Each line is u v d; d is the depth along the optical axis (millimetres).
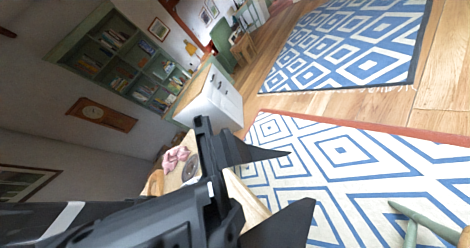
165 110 1785
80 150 1495
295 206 95
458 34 643
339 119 809
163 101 1938
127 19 1420
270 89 1516
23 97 1232
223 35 2279
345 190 616
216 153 80
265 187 901
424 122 564
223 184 80
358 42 1022
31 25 1166
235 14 3307
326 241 570
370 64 861
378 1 1109
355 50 1001
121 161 1730
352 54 1000
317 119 909
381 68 801
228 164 75
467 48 596
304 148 861
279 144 1014
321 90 1020
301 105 1079
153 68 1856
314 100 1017
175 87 1985
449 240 271
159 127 2132
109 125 1662
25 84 1221
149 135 2063
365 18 1106
